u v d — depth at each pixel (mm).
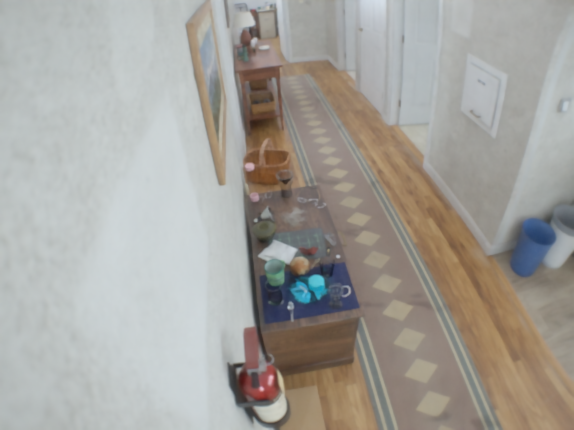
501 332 1799
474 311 1955
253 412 847
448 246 2408
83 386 174
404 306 2061
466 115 2307
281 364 1697
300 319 1483
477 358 1703
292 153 3556
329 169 3276
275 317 1496
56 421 140
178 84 622
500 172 2022
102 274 241
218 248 863
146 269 341
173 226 476
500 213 2089
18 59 152
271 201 2132
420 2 2937
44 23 176
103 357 211
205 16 1012
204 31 1014
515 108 1728
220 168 1022
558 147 1737
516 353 1667
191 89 765
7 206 139
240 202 1891
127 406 223
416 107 3742
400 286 2183
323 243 1823
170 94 549
